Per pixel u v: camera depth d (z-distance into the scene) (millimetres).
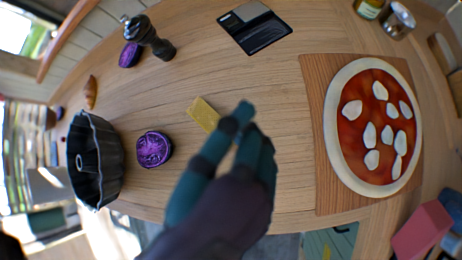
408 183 157
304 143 234
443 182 118
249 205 84
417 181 149
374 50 196
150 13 280
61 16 464
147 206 306
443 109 122
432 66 125
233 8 274
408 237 115
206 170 95
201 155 99
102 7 207
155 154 262
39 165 1243
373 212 189
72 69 375
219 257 73
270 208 100
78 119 281
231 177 88
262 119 252
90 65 399
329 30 223
